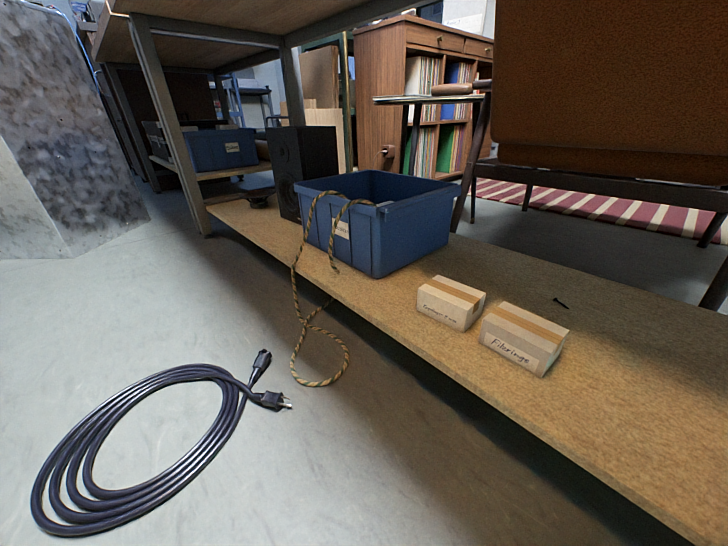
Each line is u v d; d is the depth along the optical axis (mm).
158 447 467
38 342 694
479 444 461
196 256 1103
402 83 1473
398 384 566
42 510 384
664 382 393
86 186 1163
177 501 401
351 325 726
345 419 503
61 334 719
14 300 859
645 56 572
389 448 458
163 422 506
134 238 1281
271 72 5129
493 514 381
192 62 1717
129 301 842
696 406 361
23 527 379
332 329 714
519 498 396
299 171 869
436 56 1648
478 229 1290
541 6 636
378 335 691
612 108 650
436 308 509
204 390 563
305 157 855
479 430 481
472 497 398
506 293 591
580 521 373
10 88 922
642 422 344
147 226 1419
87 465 430
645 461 306
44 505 400
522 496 398
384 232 602
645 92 600
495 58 760
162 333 714
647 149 654
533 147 877
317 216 741
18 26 946
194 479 425
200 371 588
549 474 421
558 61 669
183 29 973
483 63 1969
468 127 2011
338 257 734
